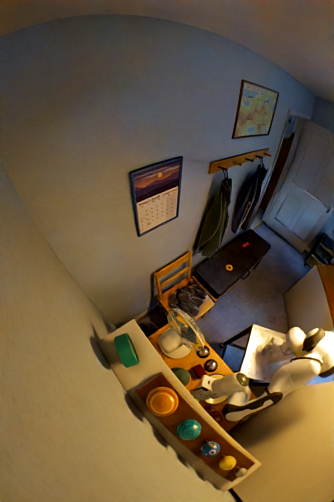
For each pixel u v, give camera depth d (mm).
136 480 109
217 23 285
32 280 333
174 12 234
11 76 226
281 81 795
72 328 426
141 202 891
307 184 1978
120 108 520
